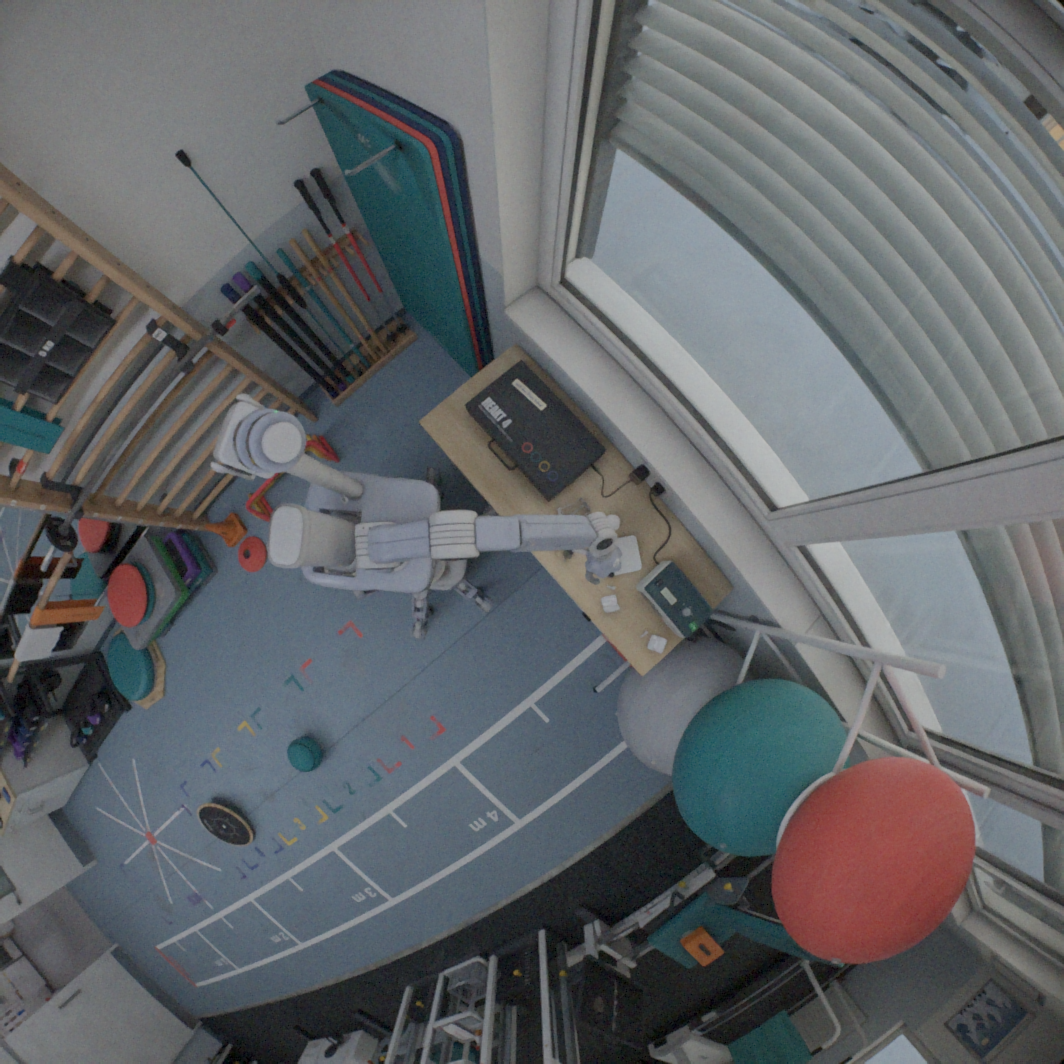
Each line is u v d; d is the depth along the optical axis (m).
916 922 0.366
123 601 1.727
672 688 1.639
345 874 2.110
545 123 0.698
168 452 1.697
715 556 1.459
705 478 1.332
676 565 1.378
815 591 1.261
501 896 2.110
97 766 2.119
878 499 0.761
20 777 1.377
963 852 0.394
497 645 2.211
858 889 0.455
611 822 2.147
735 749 1.011
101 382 1.104
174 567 1.957
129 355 1.051
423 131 0.701
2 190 0.285
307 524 0.959
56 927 1.901
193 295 1.194
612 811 2.151
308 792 2.147
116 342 1.049
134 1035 1.128
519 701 2.193
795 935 0.529
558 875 2.122
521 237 1.069
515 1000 1.646
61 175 0.455
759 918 1.332
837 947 0.439
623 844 2.136
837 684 1.289
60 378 0.823
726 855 2.002
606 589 1.494
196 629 2.203
